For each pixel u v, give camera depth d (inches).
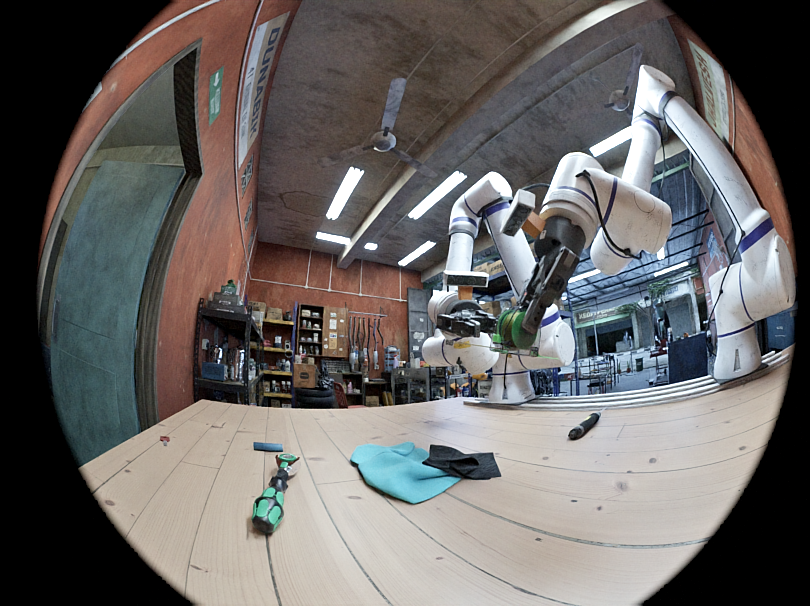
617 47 29.42
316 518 7.27
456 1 32.34
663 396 14.61
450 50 52.08
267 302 164.20
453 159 107.27
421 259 223.42
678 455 5.44
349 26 40.31
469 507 8.86
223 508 5.36
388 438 22.24
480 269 128.40
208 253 55.48
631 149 15.60
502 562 4.31
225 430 16.12
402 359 215.66
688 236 116.92
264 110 63.64
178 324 37.36
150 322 25.10
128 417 15.41
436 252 209.99
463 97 72.30
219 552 2.51
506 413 30.24
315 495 9.50
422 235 181.25
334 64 54.51
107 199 15.73
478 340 23.51
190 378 43.40
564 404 25.86
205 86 19.09
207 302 60.44
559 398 31.05
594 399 24.15
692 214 91.89
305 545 5.05
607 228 12.58
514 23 37.20
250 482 8.85
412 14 38.07
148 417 19.69
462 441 20.42
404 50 52.31
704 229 95.42
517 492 9.52
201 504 4.72
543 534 5.33
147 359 23.10
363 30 42.78
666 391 15.56
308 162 101.79
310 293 185.50
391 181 122.60
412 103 75.77
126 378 17.75
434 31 44.72
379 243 191.09
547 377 169.69
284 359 150.60
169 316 32.36
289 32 36.40
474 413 32.85
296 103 67.65
